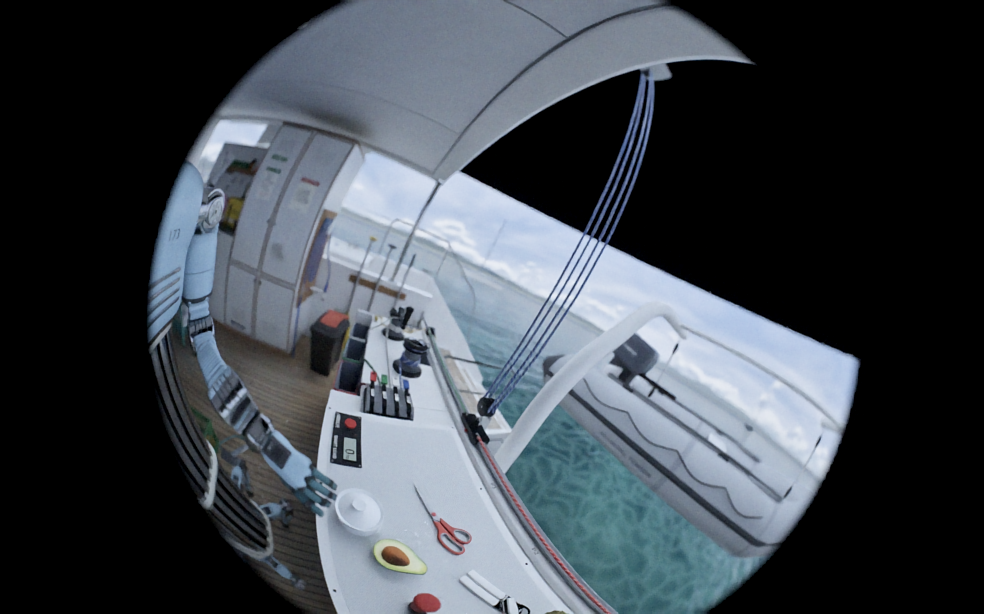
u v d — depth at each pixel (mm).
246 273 904
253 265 931
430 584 178
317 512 134
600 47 205
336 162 1042
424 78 538
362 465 393
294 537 277
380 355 999
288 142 712
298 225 1075
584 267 674
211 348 130
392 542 227
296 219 1048
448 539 312
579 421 1393
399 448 518
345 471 346
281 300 1174
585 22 138
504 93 551
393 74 492
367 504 259
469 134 945
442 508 395
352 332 1209
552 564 307
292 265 1152
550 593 206
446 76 521
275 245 1011
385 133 1183
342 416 492
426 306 2377
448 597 158
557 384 820
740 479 436
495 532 375
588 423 1295
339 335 1504
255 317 1051
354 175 1444
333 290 1821
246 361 907
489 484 558
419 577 186
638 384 2115
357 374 888
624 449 1016
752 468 704
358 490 284
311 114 774
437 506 394
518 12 150
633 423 1039
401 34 226
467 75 505
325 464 325
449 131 1021
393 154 1601
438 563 239
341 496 248
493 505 504
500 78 496
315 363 1446
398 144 1365
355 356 1075
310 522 433
